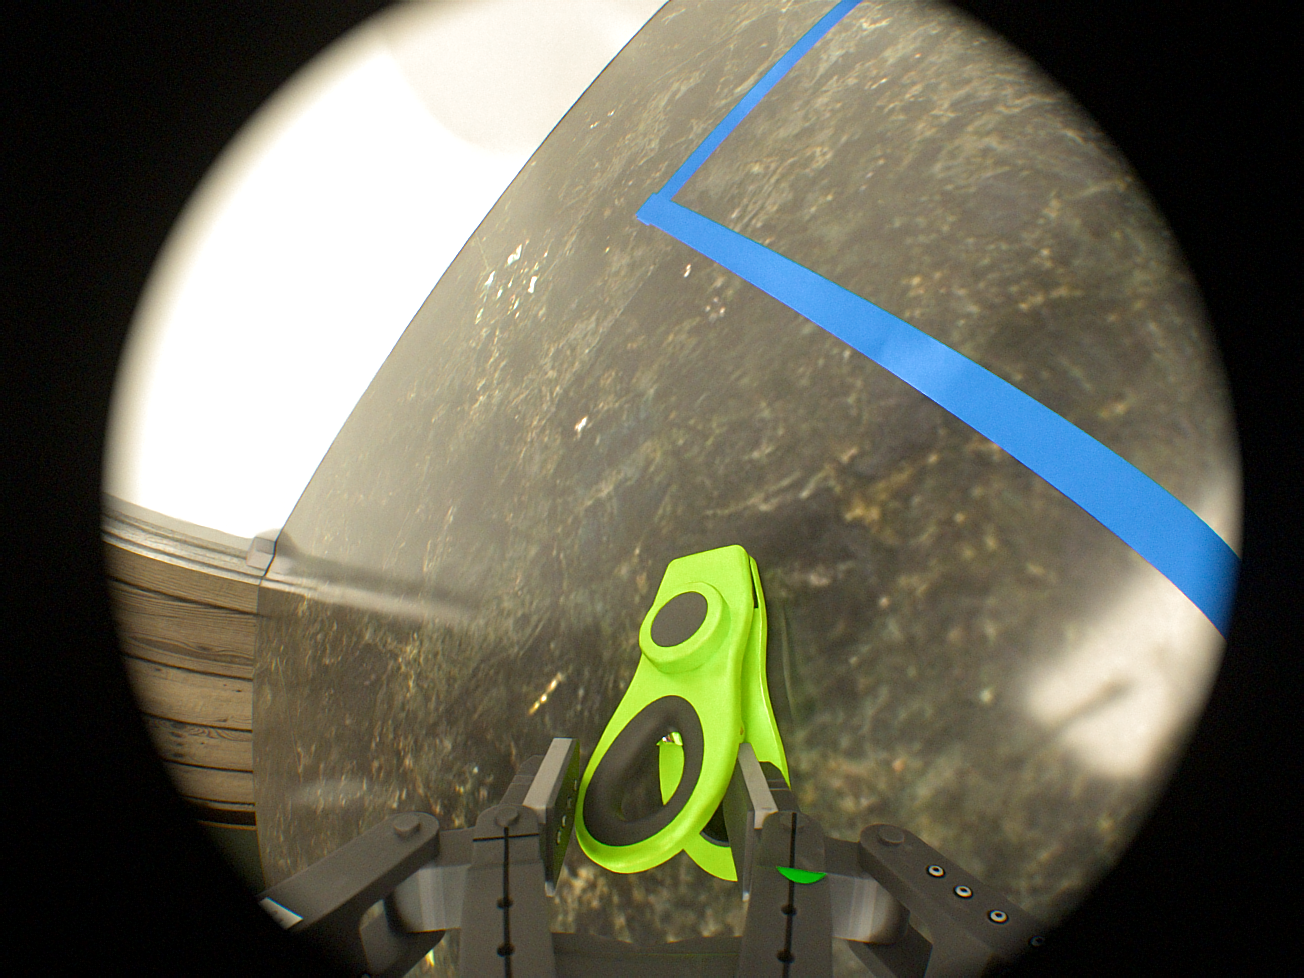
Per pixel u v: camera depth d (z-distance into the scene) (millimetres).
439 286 509
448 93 408
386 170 427
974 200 174
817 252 213
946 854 120
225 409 486
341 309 487
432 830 87
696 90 326
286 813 367
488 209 494
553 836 101
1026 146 166
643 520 224
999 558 136
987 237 167
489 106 432
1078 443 132
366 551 404
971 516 145
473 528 309
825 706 153
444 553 322
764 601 177
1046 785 112
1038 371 144
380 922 82
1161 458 117
